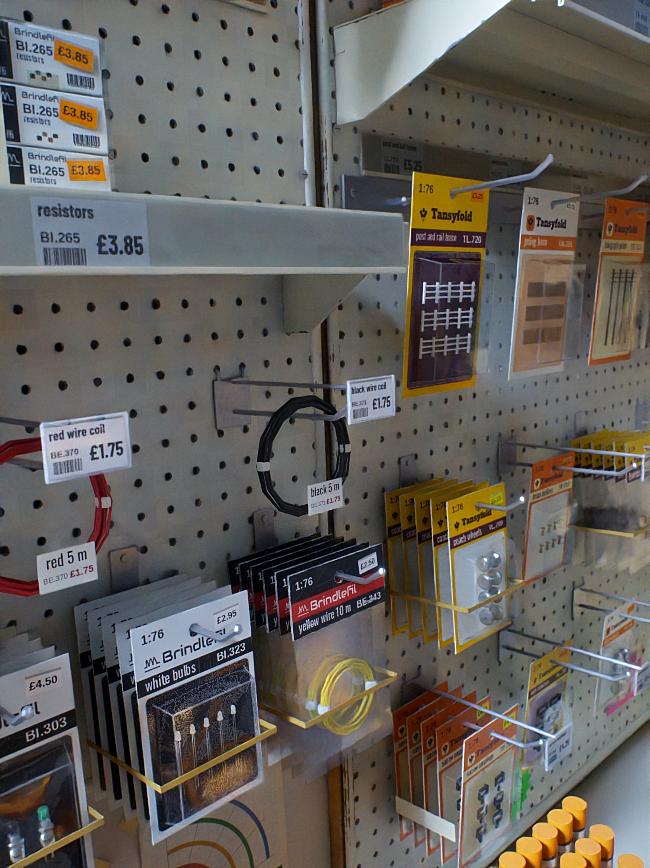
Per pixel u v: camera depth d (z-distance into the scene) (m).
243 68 0.595
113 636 0.509
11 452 0.412
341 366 0.711
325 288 0.608
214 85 0.579
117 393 0.548
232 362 0.615
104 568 0.554
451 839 0.749
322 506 0.574
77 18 0.502
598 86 0.869
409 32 0.602
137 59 0.534
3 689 0.424
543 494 0.857
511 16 0.626
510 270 0.873
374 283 0.720
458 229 0.708
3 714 0.405
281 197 0.633
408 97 0.728
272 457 0.655
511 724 0.779
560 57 0.694
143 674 0.484
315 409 0.682
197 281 0.585
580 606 1.060
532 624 0.990
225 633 0.527
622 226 0.925
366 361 0.723
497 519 0.747
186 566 0.603
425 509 0.728
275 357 0.646
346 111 0.658
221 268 0.434
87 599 0.547
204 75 0.572
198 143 0.574
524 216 0.778
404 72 0.610
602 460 0.973
